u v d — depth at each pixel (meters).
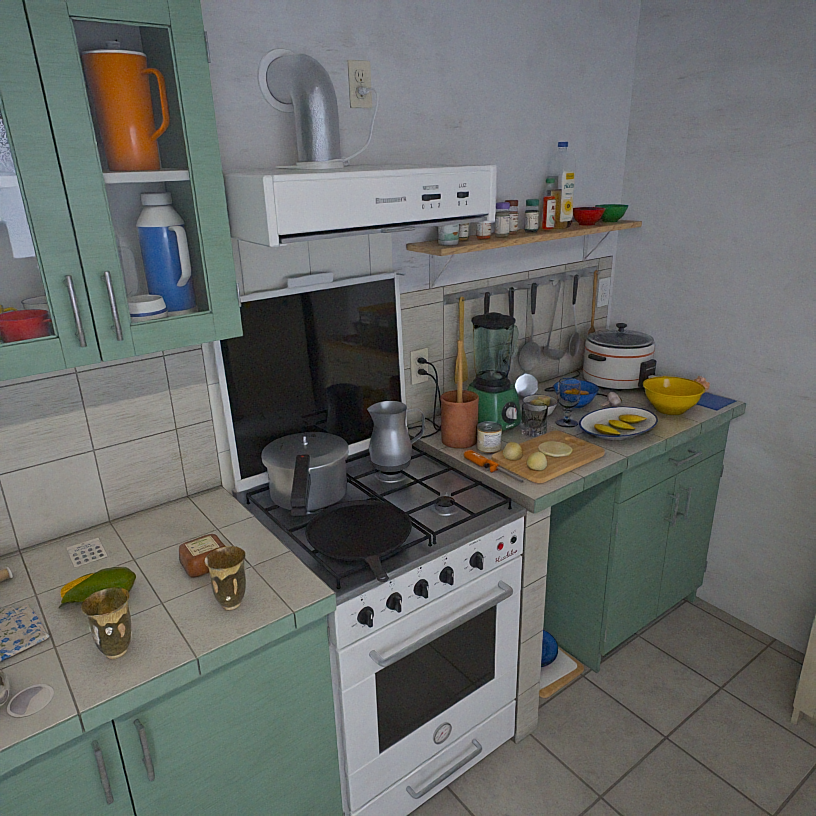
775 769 1.991
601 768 2.000
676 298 2.482
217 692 1.319
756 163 2.146
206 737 1.335
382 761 1.680
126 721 1.211
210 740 1.343
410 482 1.839
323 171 1.355
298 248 1.775
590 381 2.503
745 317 2.293
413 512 1.696
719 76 2.173
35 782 1.137
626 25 2.313
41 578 1.456
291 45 1.622
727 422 2.383
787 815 1.858
